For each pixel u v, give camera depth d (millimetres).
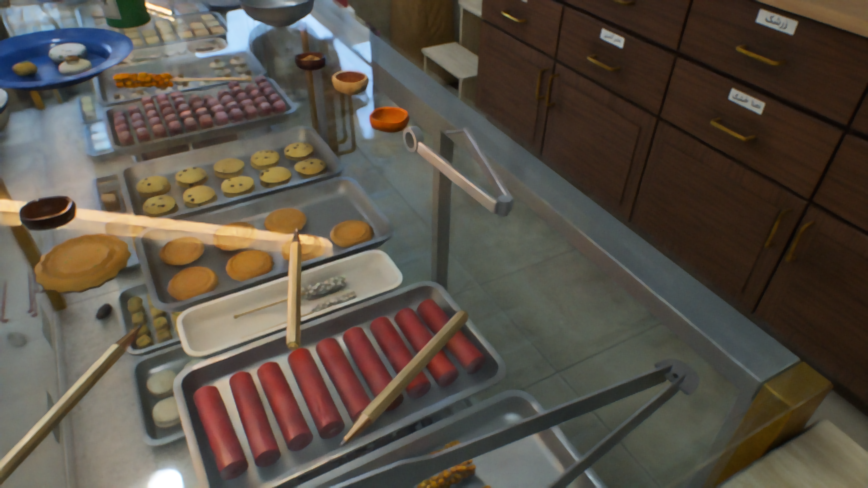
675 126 1748
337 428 656
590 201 584
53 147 1657
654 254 528
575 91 2051
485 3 2371
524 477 632
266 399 703
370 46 881
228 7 977
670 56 1665
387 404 373
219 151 1111
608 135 1973
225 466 604
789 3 1324
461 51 2905
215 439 629
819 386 407
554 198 579
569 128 2138
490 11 2358
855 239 1366
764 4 1391
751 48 1449
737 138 1557
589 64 1957
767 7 1385
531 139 2372
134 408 998
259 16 879
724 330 477
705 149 1655
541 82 2203
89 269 456
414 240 2069
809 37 1323
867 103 1259
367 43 890
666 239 1887
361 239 919
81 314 1164
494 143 661
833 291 1446
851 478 400
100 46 806
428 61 2948
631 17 1746
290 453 649
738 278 1682
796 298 1540
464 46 3001
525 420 347
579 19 1936
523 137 2416
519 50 2267
